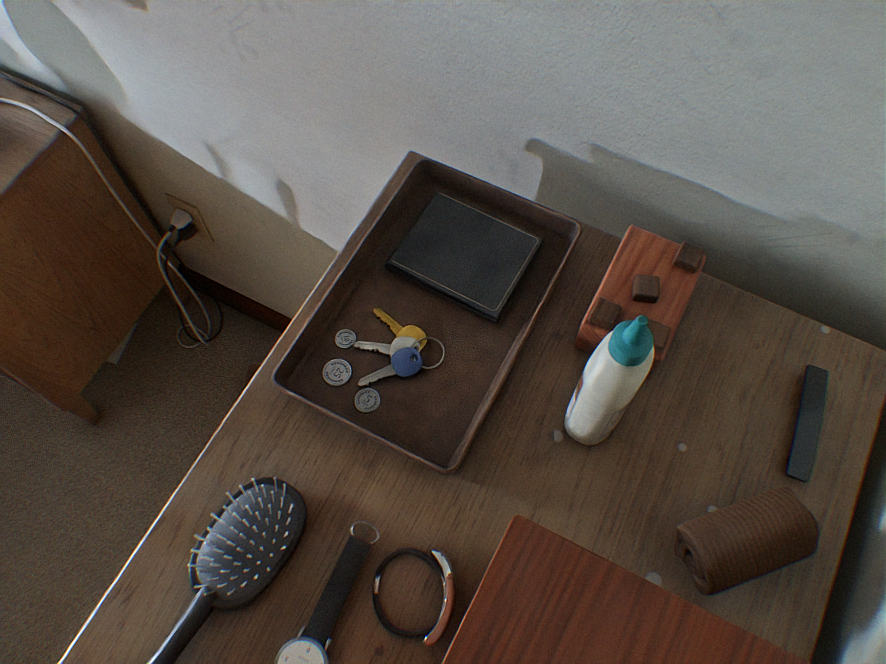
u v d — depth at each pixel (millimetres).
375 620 541
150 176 1305
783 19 512
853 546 604
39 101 1150
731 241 726
